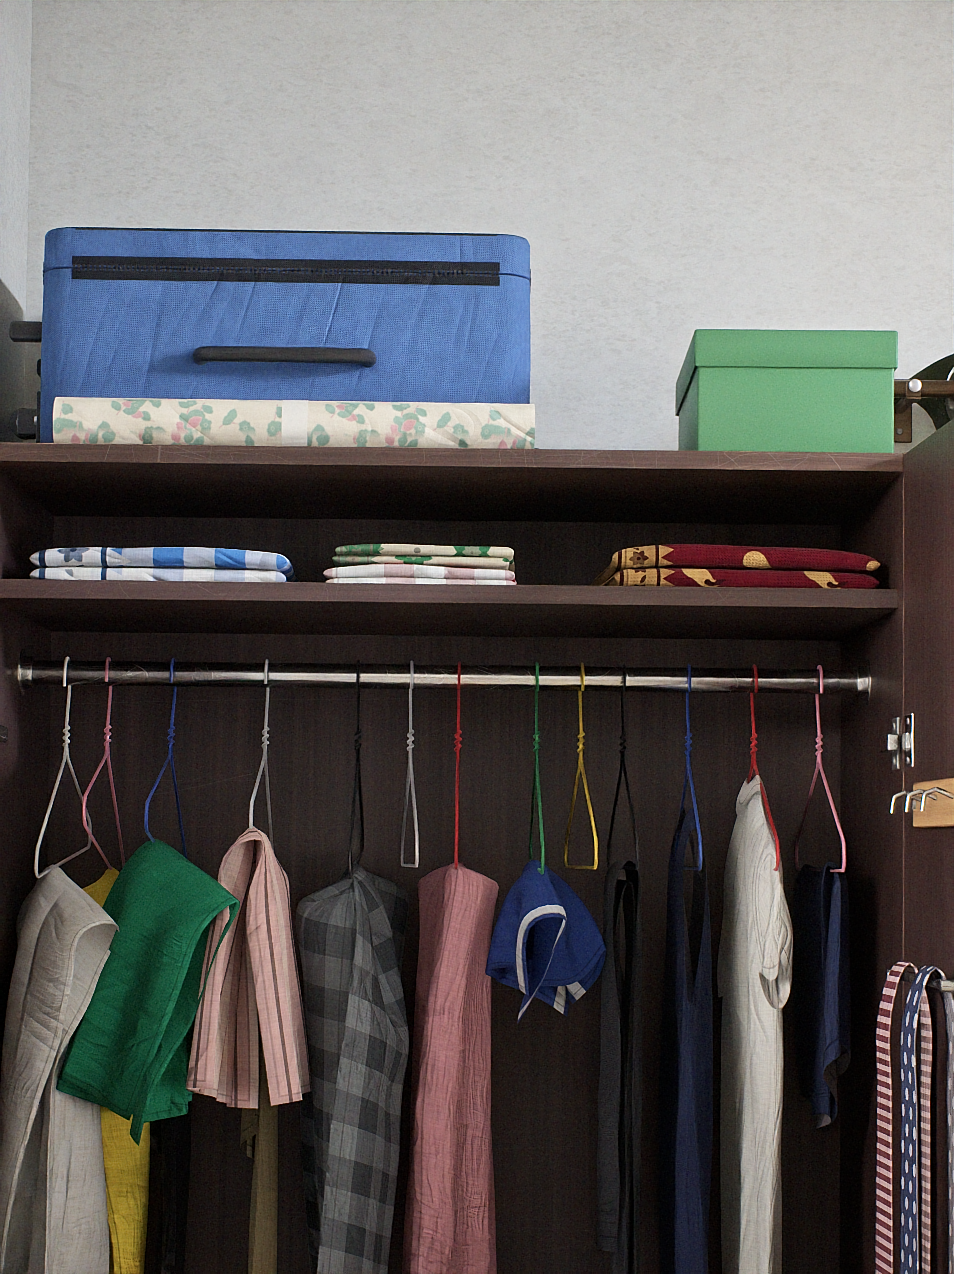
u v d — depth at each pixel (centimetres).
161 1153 299.6
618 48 329.2
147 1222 318.1
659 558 282.8
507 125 328.5
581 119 328.6
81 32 328.9
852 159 328.5
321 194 327.8
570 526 323.6
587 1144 319.0
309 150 328.1
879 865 291.5
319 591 280.8
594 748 321.9
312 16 329.2
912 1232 246.0
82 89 328.4
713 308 327.2
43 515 315.2
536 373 326.6
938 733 260.3
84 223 327.4
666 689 300.5
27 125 326.4
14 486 294.4
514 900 291.6
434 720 322.0
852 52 329.3
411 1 329.4
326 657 322.4
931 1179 260.8
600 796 321.6
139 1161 295.7
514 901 291.7
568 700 322.3
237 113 328.4
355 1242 278.4
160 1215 297.3
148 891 280.5
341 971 284.0
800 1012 303.5
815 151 328.5
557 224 327.7
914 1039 246.0
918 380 315.2
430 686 300.3
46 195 327.6
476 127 328.4
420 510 314.3
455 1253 286.2
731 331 280.2
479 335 287.7
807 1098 302.3
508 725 322.0
